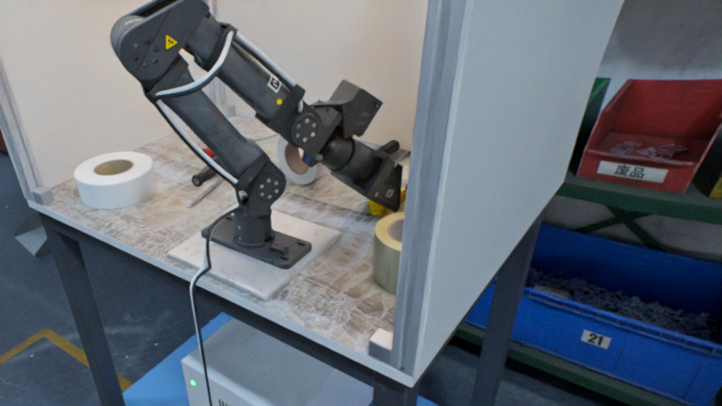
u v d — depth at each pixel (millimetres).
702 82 1449
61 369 1950
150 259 914
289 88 742
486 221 662
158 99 685
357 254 865
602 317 1530
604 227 1831
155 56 657
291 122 777
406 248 561
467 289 695
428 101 474
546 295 1590
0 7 974
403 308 602
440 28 445
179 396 1493
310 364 1193
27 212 2986
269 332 807
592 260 1854
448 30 436
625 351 1535
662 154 1443
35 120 1086
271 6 1232
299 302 775
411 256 566
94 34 1129
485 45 467
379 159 890
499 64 512
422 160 505
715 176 1344
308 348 764
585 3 684
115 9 1150
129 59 649
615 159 1329
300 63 1252
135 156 1132
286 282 810
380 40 1106
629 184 1336
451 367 1821
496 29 475
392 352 646
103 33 1145
